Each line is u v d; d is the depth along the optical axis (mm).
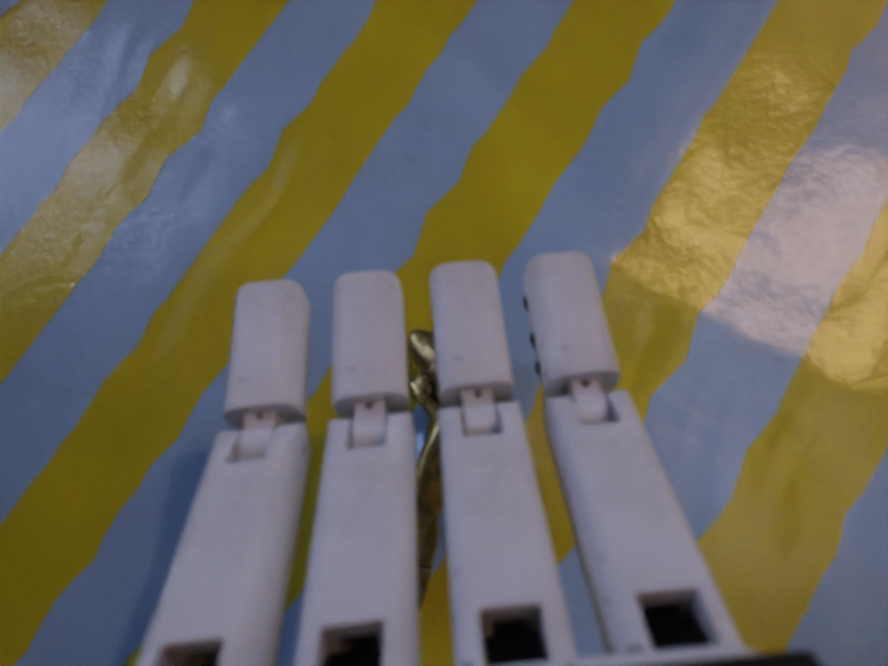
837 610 178
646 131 211
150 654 75
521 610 77
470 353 111
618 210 205
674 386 195
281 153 224
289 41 234
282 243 217
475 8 231
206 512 91
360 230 216
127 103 234
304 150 223
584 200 207
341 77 228
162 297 217
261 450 104
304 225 218
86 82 237
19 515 206
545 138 216
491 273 121
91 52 240
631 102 215
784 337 195
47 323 219
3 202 230
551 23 227
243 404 107
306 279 213
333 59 230
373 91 226
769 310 198
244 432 107
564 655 71
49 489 207
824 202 205
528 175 213
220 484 95
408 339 190
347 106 225
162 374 212
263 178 223
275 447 101
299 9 237
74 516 204
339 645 79
